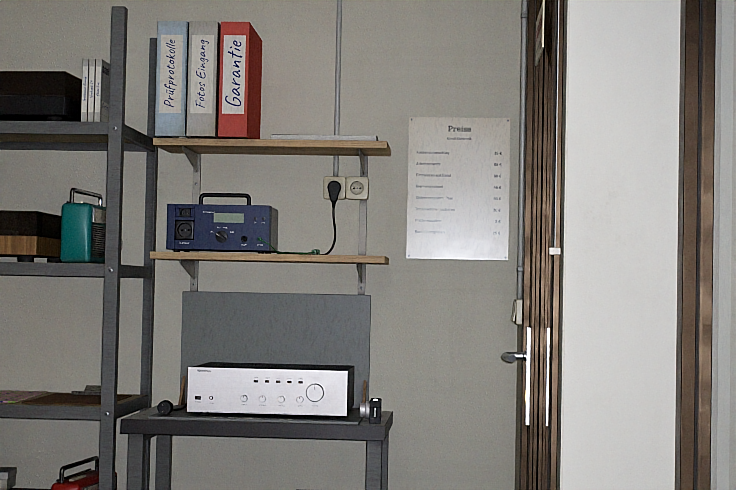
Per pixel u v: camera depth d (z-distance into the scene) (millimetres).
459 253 3976
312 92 4026
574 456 2277
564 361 2284
